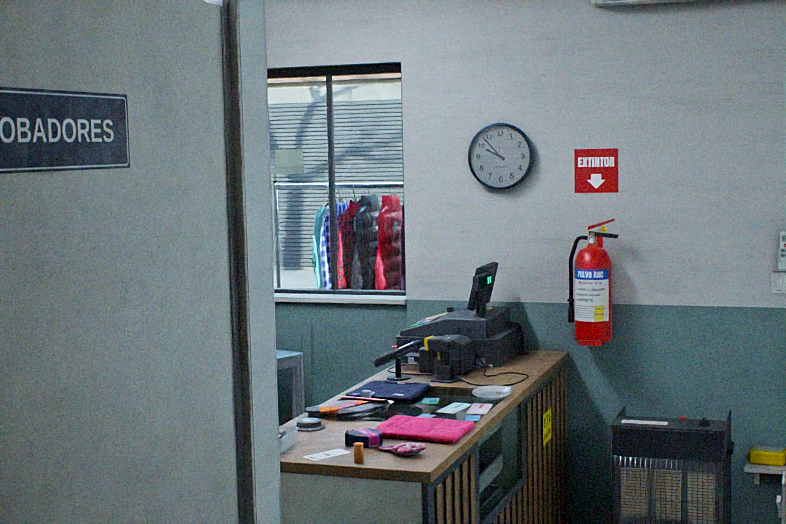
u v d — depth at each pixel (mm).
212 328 2074
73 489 1688
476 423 3752
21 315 1572
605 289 4816
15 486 1565
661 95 4808
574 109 4929
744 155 4726
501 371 4600
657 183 4848
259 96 2193
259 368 2206
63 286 1660
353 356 5366
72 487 1686
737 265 4777
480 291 4718
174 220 1946
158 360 1904
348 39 5223
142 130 1850
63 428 1664
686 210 4821
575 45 4901
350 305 5346
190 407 2003
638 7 4803
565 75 4927
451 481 3431
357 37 5209
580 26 4887
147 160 1865
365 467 3269
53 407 1641
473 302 4759
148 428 1877
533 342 5085
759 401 4802
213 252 2074
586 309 4823
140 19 1841
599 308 4813
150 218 1876
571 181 4963
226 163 2116
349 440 3509
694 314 4852
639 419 4621
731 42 4700
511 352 4886
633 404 4971
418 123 5156
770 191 4707
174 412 1953
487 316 4775
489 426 3790
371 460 3338
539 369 4623
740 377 4817
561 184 4978
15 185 1558
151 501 1888
